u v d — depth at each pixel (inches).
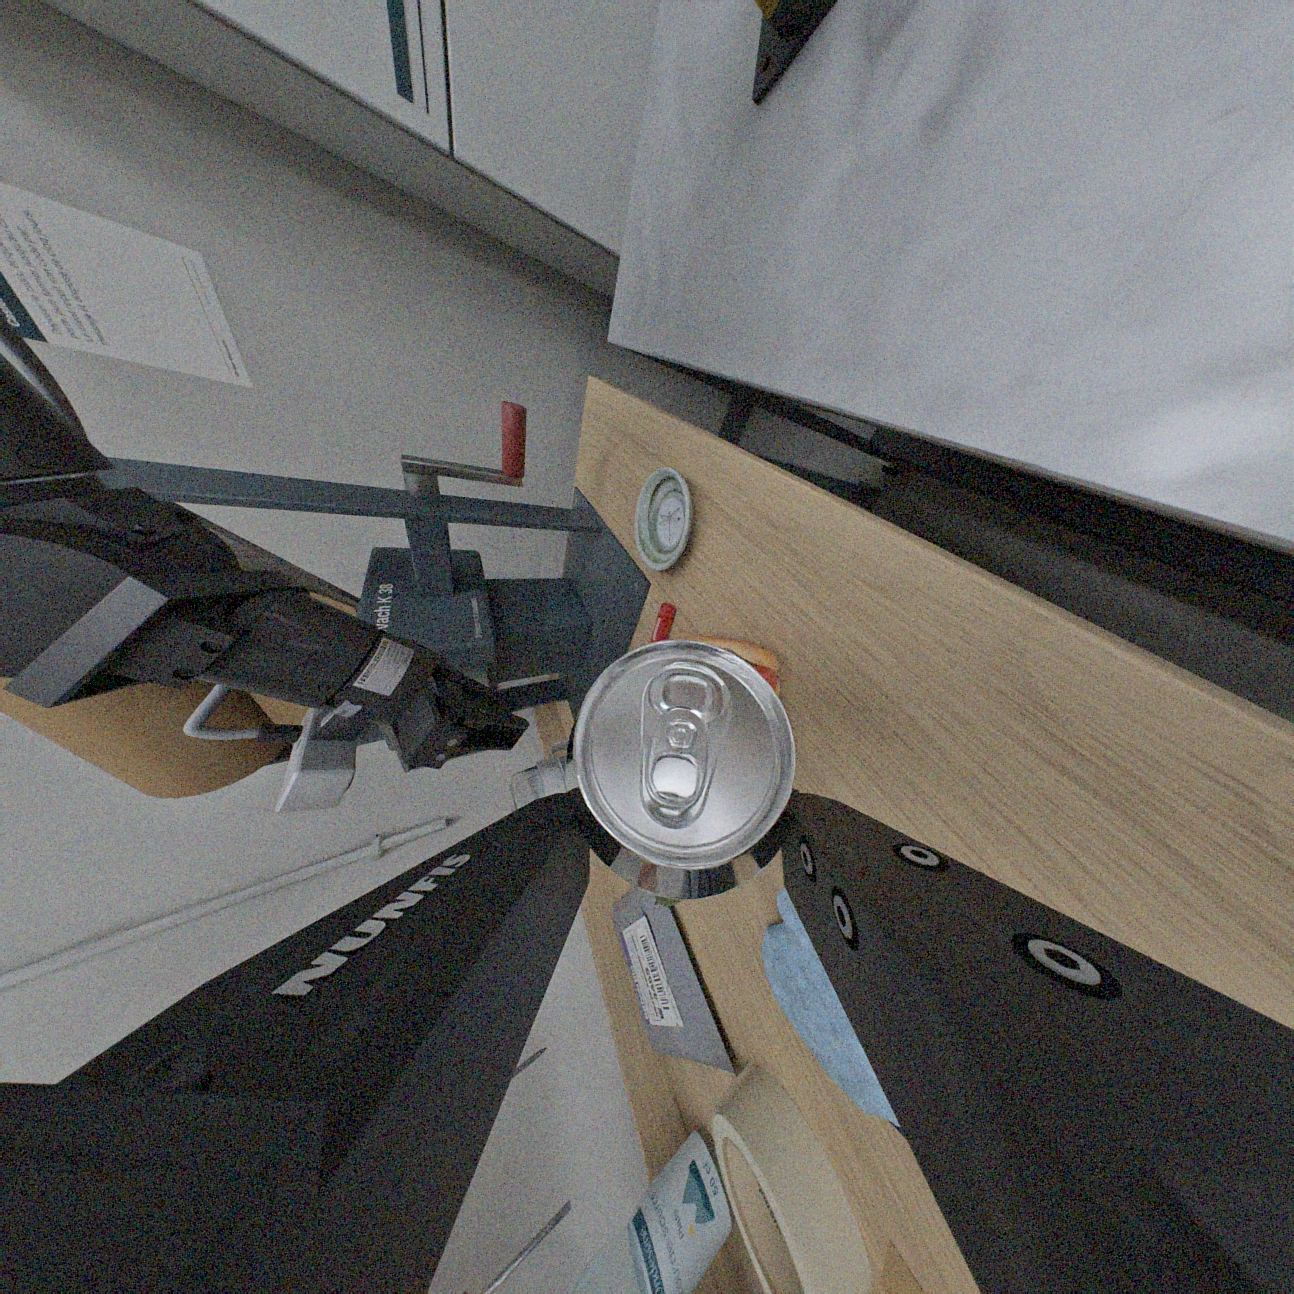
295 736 7.75
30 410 4.29
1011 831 5.17
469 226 26.64
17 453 4.15
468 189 18.66
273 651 6.12
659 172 11.30
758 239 8.19
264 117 20.03
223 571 6.33
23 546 4.06
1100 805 4.40
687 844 2.53
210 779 15.72
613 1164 15.47
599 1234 14.14
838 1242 7.94
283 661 6.24
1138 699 4.08
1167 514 4.05
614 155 17.46
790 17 6.59
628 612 15.97
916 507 33.17
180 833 19.37
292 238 23.50
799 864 2.89
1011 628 4.97
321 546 36.85
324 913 18.69
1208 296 3.52
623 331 14.46
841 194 6.49
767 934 9.67
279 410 28.68
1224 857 3.69
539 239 22.91
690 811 2.68
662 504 12.34
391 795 23.90
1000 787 5.24
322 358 27.81
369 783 24.06
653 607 14.27
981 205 4.88
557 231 19.83
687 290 10.62
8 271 20.01
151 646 5.01
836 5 6.26
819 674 7.77
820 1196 8.34
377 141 16.92
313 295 25.51
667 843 2.54
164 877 17.96
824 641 7.59
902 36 5.48
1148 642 22.58
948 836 5.89
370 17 12.56
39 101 17.56
